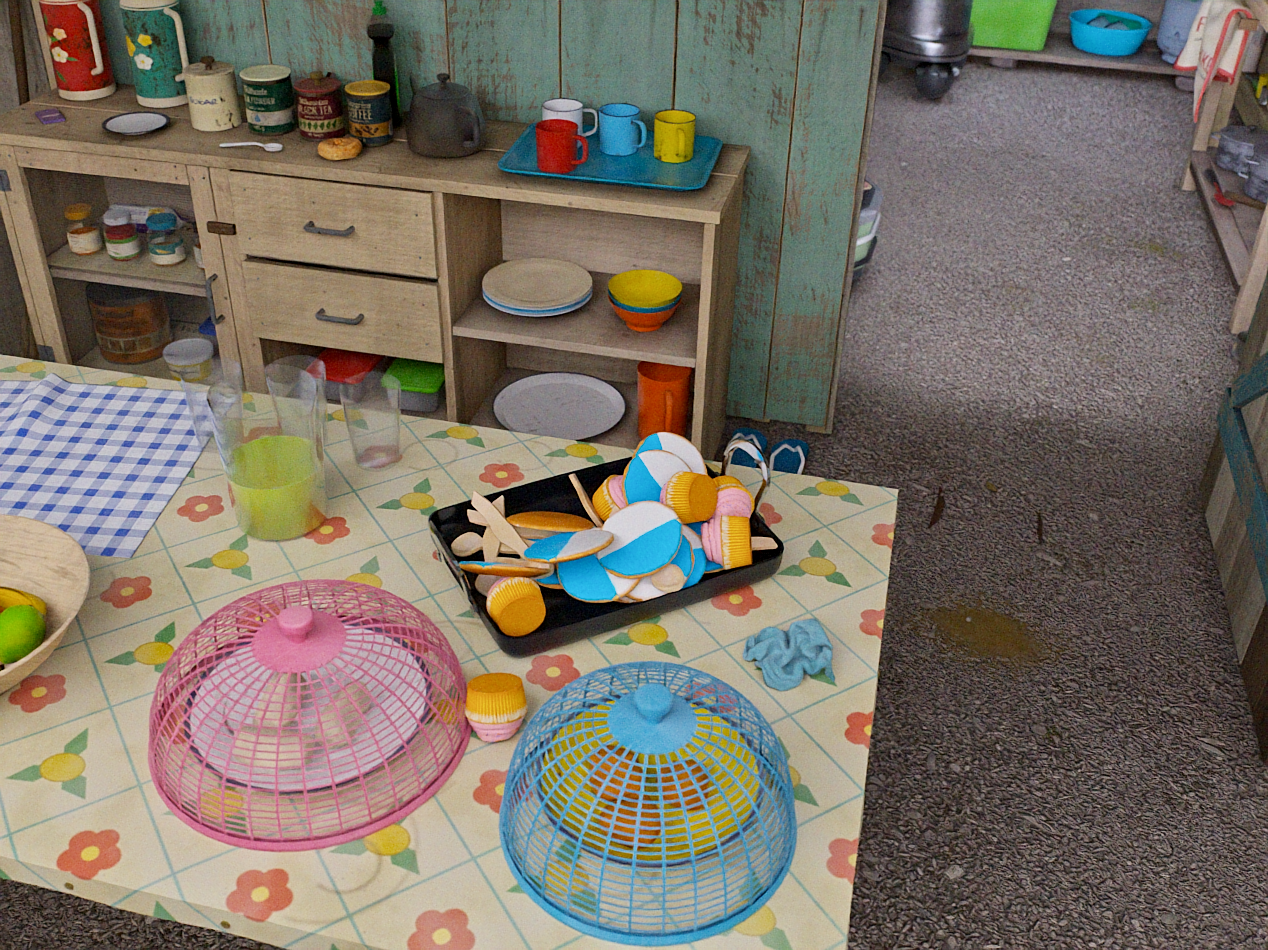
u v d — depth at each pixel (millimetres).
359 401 3100
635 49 2745
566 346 2758
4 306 3288
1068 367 3510
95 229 2904
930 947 1959
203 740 1203
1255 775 2268
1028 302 3837
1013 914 2013
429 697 1254
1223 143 4383
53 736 1243
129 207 3141
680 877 1036
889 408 3303
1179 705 2414
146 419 1728
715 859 1044
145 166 2753
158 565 1469
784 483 1638
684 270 2993
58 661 1332
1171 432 3238
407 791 1197
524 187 2568
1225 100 4535
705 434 2859
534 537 1468
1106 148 5003
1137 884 2065
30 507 1554
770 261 2946
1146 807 2202
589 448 1698
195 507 1564
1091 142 5057
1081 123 5254
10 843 1135
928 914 2010
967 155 4894
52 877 1124
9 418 1716
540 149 2607
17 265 2988
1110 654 2531
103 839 1140
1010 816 2180
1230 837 2149
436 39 2838
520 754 1126
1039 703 2411
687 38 2706
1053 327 3708
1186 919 2009
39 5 3022
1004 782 2244
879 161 4813
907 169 4750
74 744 1235
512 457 1675
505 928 1075
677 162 2690
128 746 1234
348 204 2666
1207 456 3148
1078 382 3441
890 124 5173
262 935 1092
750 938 1072
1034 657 2519
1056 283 3958
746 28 2665
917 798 2210
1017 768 2272
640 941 1059
